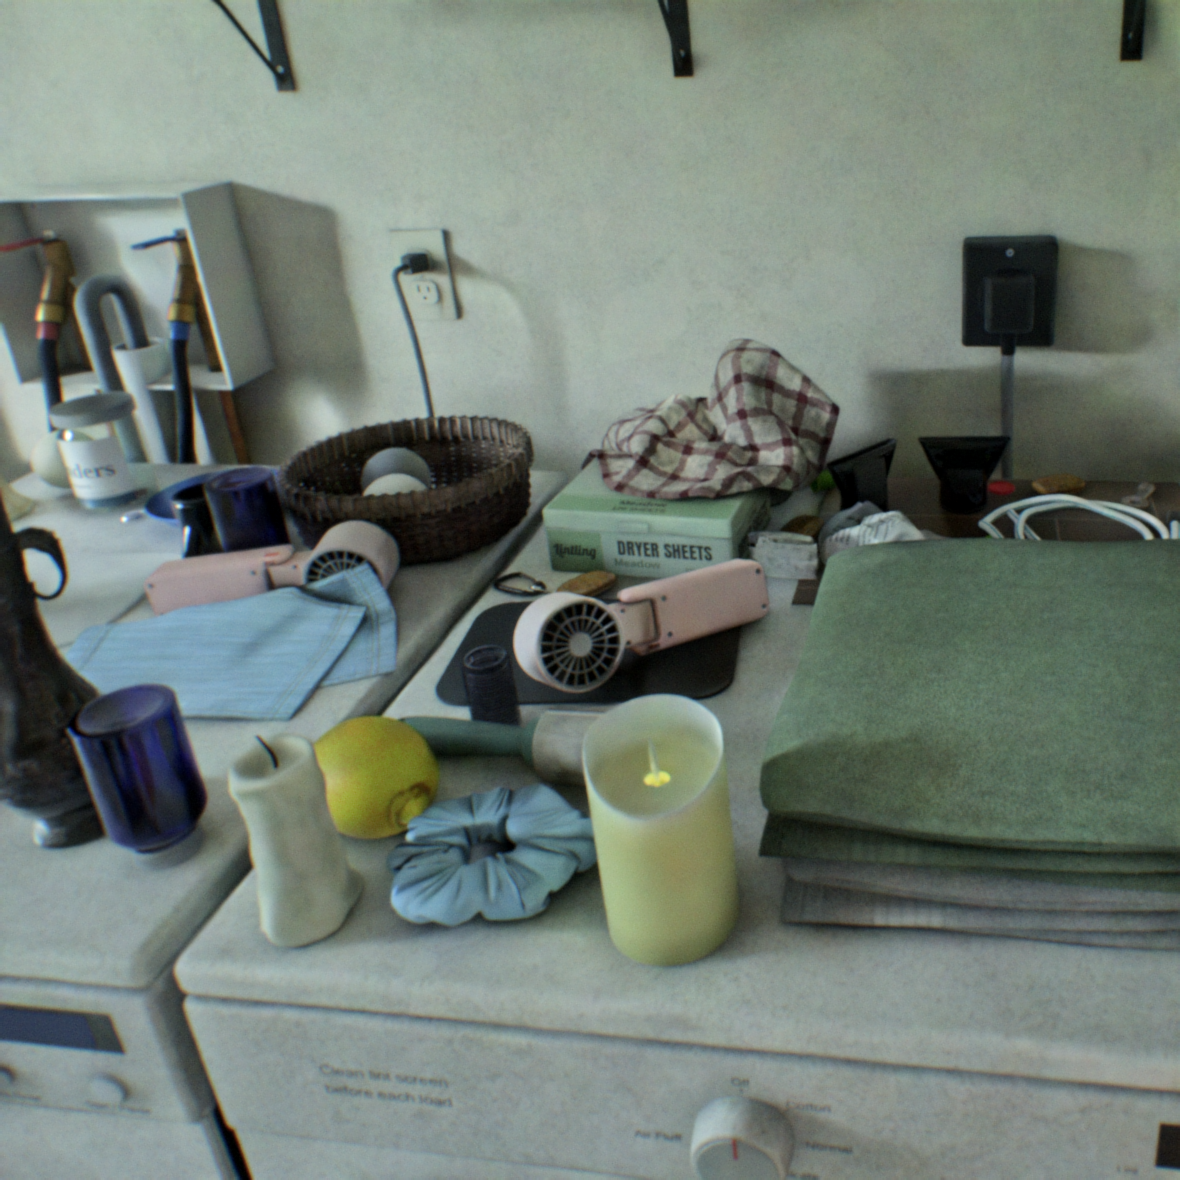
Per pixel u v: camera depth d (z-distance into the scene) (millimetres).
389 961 603
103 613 976
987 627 740
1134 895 582
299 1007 611
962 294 1190
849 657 715
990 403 1276
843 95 1164
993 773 604
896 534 948
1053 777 597
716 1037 566
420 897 606
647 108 1199
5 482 1193
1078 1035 542
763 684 836
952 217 1198
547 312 1311
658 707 615
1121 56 1106
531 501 1173
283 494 1027
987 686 678
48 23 1259
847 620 758
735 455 1058
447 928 623
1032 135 1153
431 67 1216
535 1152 623
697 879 576
